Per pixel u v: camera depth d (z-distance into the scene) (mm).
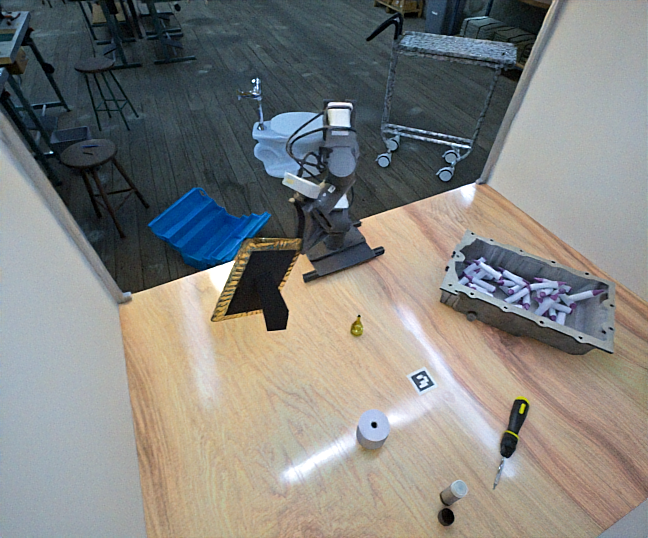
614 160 987
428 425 796
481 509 692
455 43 2481
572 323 942
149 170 3030
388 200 2769
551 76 1065
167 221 2300
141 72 4487
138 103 3896
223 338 941
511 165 1282
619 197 1004
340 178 722
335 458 750
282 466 740
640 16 856
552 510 693
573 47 992
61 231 767
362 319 983
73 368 599
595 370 886
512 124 1227
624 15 880
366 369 885
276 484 718
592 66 966
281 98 3994
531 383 862
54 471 454
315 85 4242
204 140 3368
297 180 729
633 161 950
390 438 777
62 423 508
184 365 889
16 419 416
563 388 854
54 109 3778
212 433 782
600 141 1003
